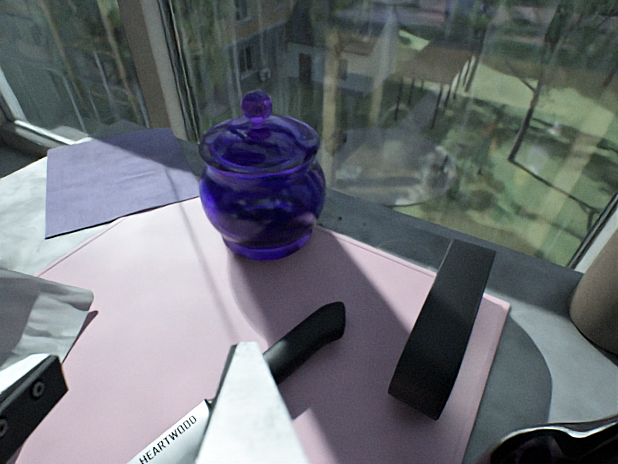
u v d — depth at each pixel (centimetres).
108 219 44.3
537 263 39.2
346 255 39.8
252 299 35.7
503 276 38.0
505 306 35.0
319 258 39.5
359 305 35.1
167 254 40.1
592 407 28.5
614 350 31.2
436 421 27.6
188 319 34.1
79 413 28.2
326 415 28.0
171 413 28.1
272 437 5.9
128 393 29.2
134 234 42.4
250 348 8.8
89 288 36.8
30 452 26.3
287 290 36.5
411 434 27.0
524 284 37.2
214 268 38.6
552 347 32.2
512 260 39.5
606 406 28.6
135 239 41.8
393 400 28.7
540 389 29.6
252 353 8.5
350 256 39.7
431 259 39.7
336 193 48.1
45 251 40.9
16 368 8.6
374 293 36.2
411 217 44.6
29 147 163.5
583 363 31.1
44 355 9.1
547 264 39.1
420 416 27.9
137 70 99.9
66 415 28.1
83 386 29.7
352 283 37.1
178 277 37.7
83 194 47.9
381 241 41.7
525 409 28.5
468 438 26.8
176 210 45.4
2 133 169.4
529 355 31.7
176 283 37.2
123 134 59.2
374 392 29.2
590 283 31.6
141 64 97.8
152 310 34.9
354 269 38.4
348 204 46.5
